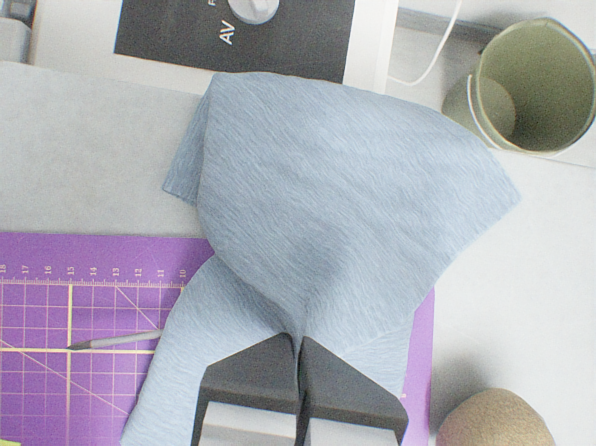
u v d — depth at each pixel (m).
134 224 0.201
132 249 0.198
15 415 0.194
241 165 0.190
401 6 1.046
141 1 0.354
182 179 0.198
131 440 0.192
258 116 0.195
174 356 0.181
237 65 0.361
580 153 1.177
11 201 0.196
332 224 0.189
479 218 0.214
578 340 0.221
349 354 0.194
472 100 0.917
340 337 0.181
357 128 0.207
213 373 0.117
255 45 0.363
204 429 0.104
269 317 0.174
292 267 0.181
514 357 0.218
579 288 0.221
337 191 0.197
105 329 0.198
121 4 0.354
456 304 0.215
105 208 0.200
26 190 0.197
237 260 0.172
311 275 0.177
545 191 0.219
